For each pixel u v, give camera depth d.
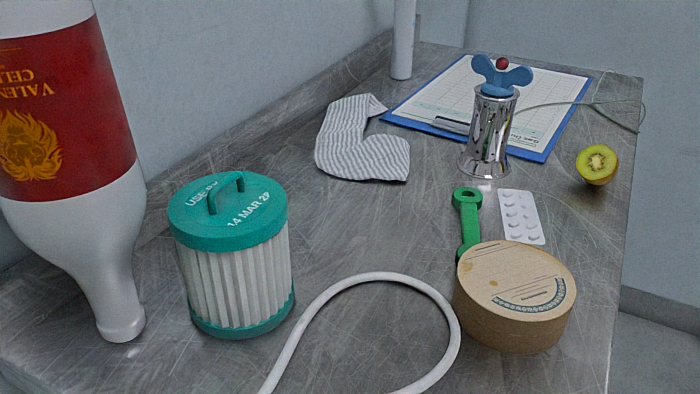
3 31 0.232
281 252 0.378
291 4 0.613
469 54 0.931
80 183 0.282
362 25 0.799
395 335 0.395
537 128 0.684
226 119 0.562
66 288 0.413
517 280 0.393
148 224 0.476
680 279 1.425
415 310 0.417
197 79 0.505
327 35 0.710
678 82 1.187
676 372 1.382
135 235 0.335
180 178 0.498
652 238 1.403
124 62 0.423
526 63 0.904
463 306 0.391
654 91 1.219
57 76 0.253
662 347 1.451
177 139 0.503
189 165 0.506
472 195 0.542
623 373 1.377
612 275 0.454
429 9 1.056
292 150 0.634
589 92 0.799
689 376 1.372
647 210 1.371
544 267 0.405
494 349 0.384
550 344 0.383
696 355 1.429
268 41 0.592
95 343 0.385
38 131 0.259
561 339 0.394
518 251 0.421
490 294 0.380
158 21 0.443
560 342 0.392
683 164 1.271
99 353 0.378
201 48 0.498
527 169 0.604
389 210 0.532
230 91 0.555
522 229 0.507
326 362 0.374
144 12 0.427
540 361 0.377
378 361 0.375
